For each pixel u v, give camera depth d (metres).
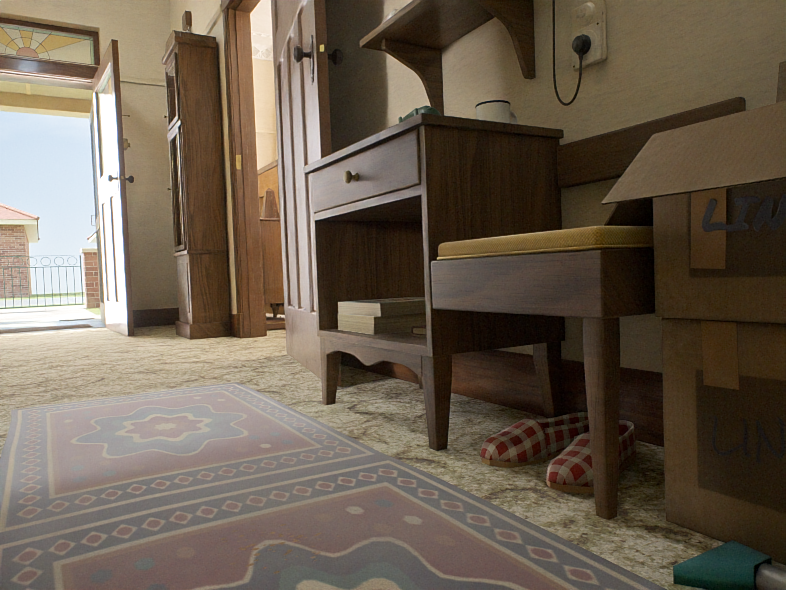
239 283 3.844
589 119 1.383
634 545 0.810
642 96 1.260
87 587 0.748
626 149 1.238
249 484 1.094
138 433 1.497
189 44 3.885
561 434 1.203
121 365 2.801
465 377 1.810
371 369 2.329
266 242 4.245
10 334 4.869
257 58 7.075
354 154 1.519
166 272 5.322
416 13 1.593
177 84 3.893
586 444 1.067
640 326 1.293
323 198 1.685
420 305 1.637
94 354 3.288
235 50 3.805
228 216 4.026
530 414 1.559
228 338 3.894
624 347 1.332
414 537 0.851
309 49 2.045
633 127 1.222
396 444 1.333
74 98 7.234
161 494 1.060
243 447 1.336
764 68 1.048
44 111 7.170
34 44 5.580
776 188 0.707
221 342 3.661
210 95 3.964
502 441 1.164
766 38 1.043
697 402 0.828
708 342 0.809
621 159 1.250
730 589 0.682
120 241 4.284
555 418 1.271
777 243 0.709
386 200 1.389
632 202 0.927
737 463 0.784
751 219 0.734
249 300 3.864
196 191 3.927
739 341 0.774
